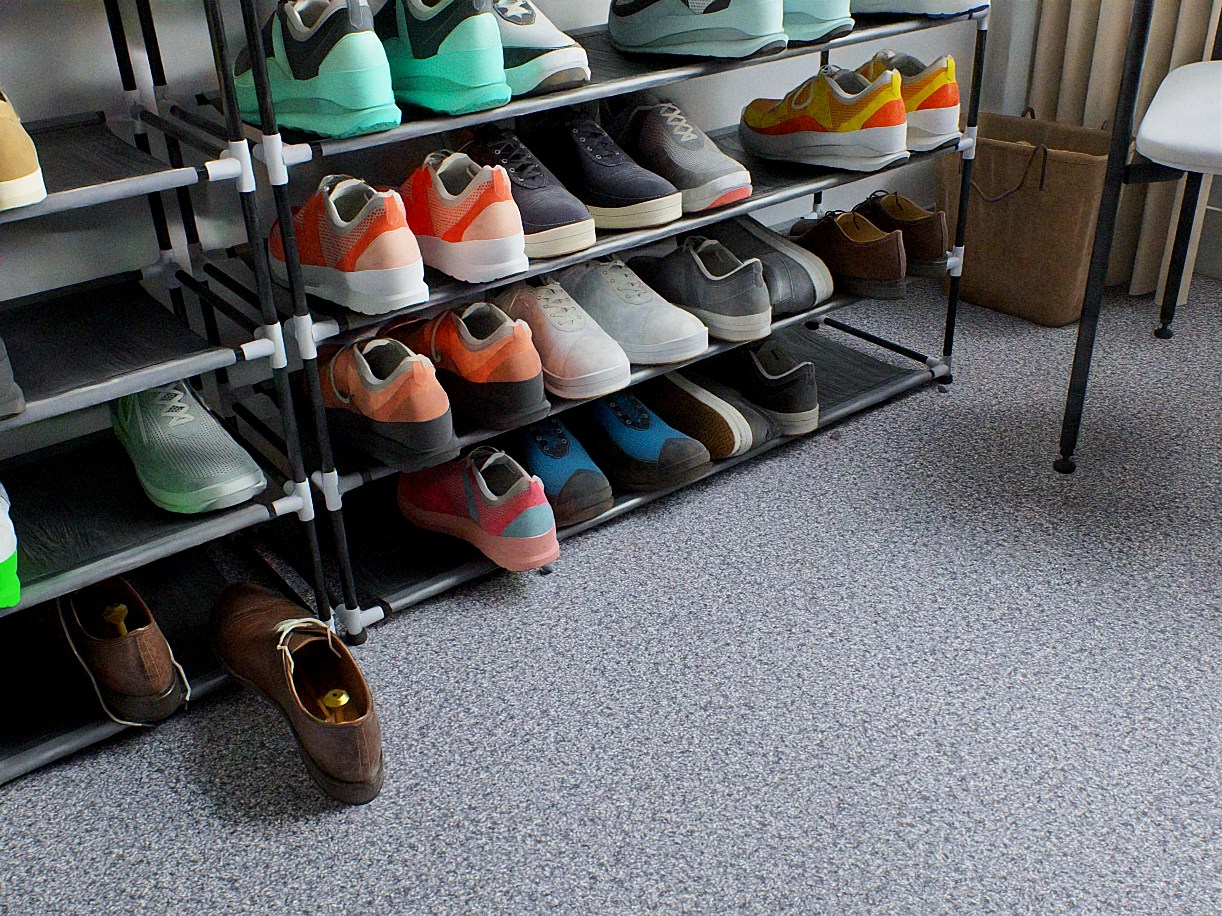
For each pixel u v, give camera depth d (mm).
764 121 1574
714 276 1459
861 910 975
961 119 2014
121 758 1159
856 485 1550
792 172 1559
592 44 1476
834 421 1704
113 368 1097
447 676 1248
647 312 1428
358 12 1030
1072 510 1481
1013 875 1001
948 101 1523
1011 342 1913
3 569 1005
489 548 1365
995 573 1372
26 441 1346
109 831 1078
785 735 1154
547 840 1051
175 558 1415
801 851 1030
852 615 1313
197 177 1015
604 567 1409
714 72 1311
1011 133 2018
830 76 1508
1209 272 2119
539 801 1091
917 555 1409
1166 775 1093
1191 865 1004
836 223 1581
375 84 1051
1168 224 1976
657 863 1024
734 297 1443
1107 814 1055
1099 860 1011
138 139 1238
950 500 1511
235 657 1196
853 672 1231
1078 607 1312
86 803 1109
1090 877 996
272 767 1141
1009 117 2014
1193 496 1499
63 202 958
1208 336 1907
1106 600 1321
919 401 1748
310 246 1183
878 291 1562
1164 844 1024
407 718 1194
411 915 987
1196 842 1025
